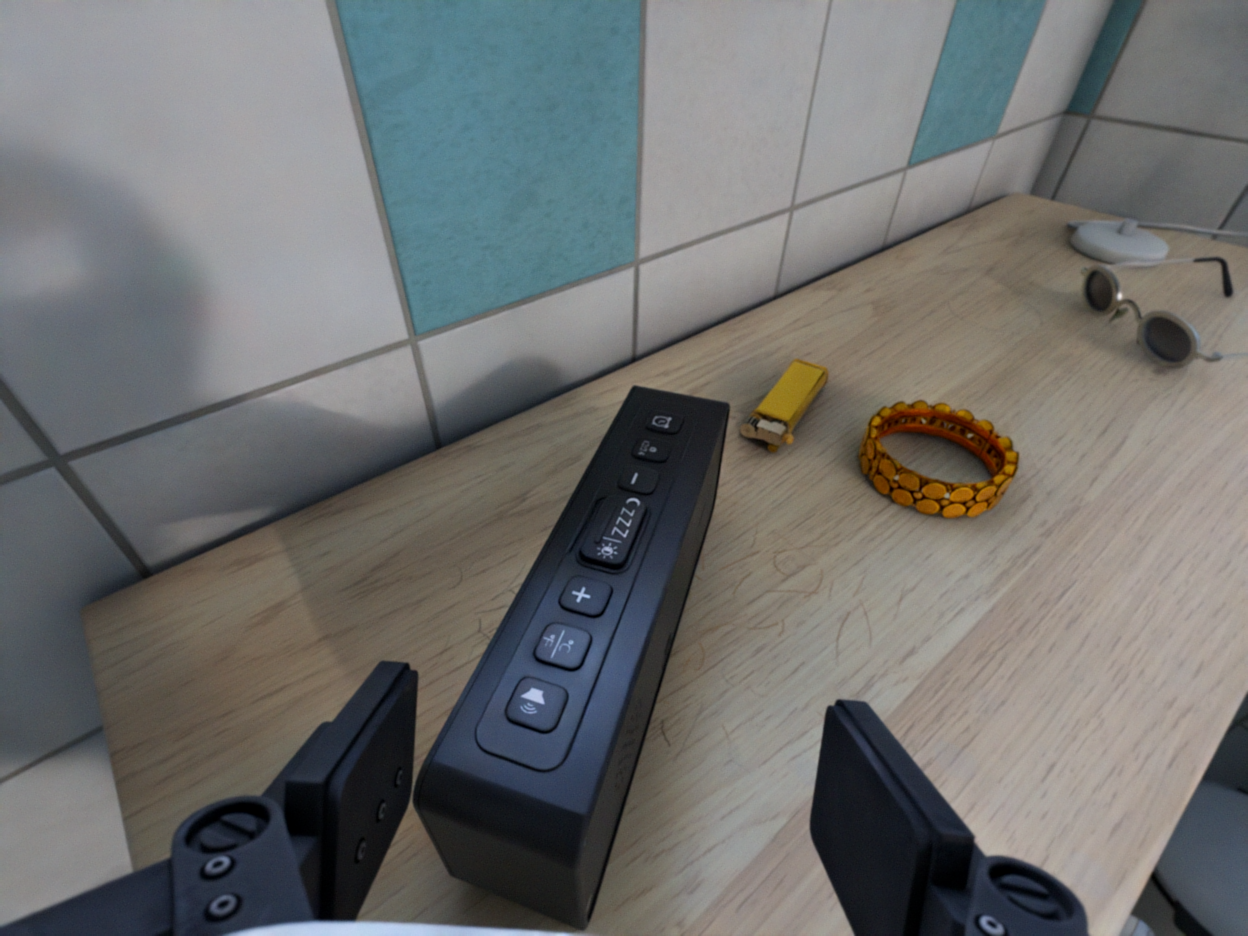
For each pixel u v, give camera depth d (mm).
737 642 257
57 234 213
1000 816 208
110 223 220
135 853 201
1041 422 368
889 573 284
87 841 353
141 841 203
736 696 239
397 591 277
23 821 321
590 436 359
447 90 267
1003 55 533
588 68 302
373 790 104
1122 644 257
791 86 394
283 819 83
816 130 431
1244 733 788
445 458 345
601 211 351
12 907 345
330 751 94
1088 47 624
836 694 240
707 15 329
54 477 250
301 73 232
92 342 235
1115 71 626
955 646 256
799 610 269
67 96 198
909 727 230
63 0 188
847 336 444
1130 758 223
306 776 88
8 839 321
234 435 286
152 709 236
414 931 61
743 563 288
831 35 394
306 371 291
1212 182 606
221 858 75
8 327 218
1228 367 411
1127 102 628
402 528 305
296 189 251
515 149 300
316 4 225
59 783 323
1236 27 556
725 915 188
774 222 454
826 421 369
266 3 216
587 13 288
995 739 227
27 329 221
